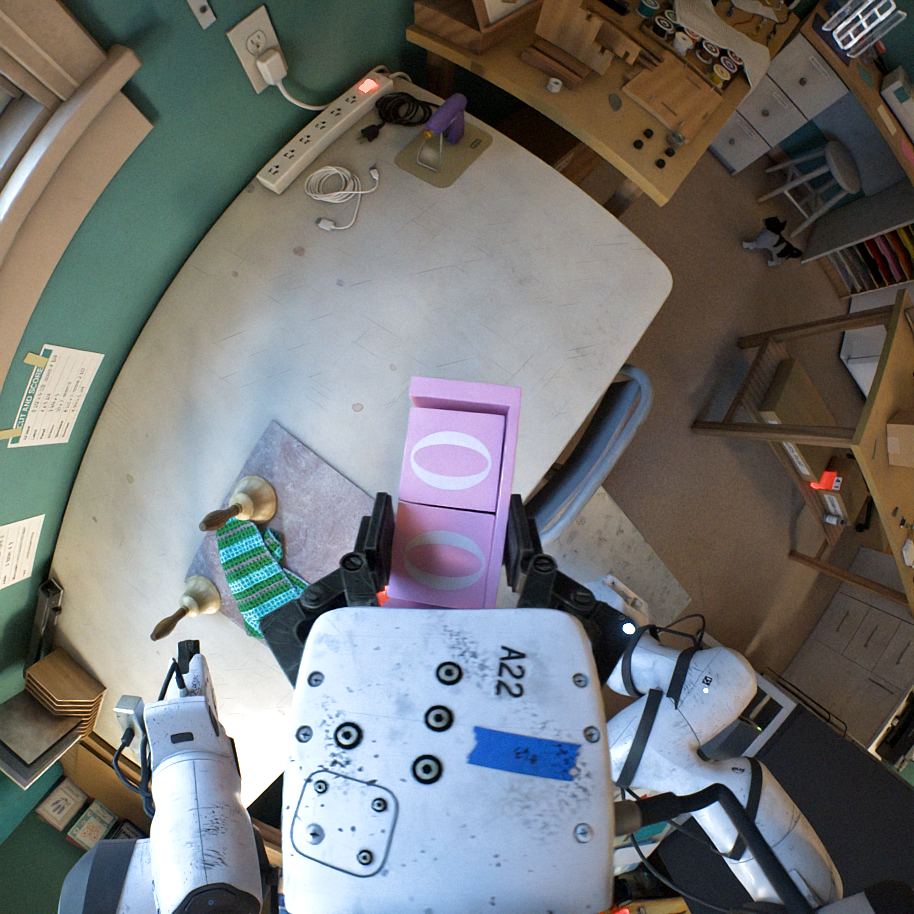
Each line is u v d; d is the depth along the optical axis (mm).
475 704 87
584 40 376
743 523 1468
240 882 131
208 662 562
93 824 516
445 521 179
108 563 522
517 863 51
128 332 474
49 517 475
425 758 73
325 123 445
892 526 642
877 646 1190
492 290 538
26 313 261
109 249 338
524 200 524
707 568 1471
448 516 179
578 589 139
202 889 114
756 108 874
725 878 593
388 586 175
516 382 557
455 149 502
